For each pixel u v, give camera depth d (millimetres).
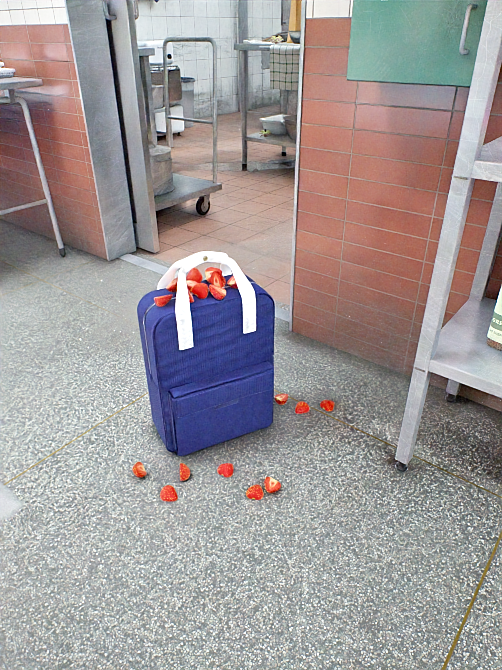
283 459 1192
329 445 1231
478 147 775
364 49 1038
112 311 1827
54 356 1577
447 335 1059
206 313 1060
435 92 1113
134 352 1593
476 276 1176
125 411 1346
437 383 1422
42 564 961
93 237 2233
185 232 2536
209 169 3680
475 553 975
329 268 1493
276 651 824
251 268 2147
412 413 1061
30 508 1075
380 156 1253
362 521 1040
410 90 1144
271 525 1033
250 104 6400
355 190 1334
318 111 1307
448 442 1237
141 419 1318
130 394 1409
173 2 5027
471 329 1080
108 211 2136
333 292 1521
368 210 1335
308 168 1397
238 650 826
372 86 1194
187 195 2570
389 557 969
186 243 2405
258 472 1157
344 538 1006
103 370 1510
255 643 835
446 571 943
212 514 1058
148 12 4845
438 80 975
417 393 1032
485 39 707
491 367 959
